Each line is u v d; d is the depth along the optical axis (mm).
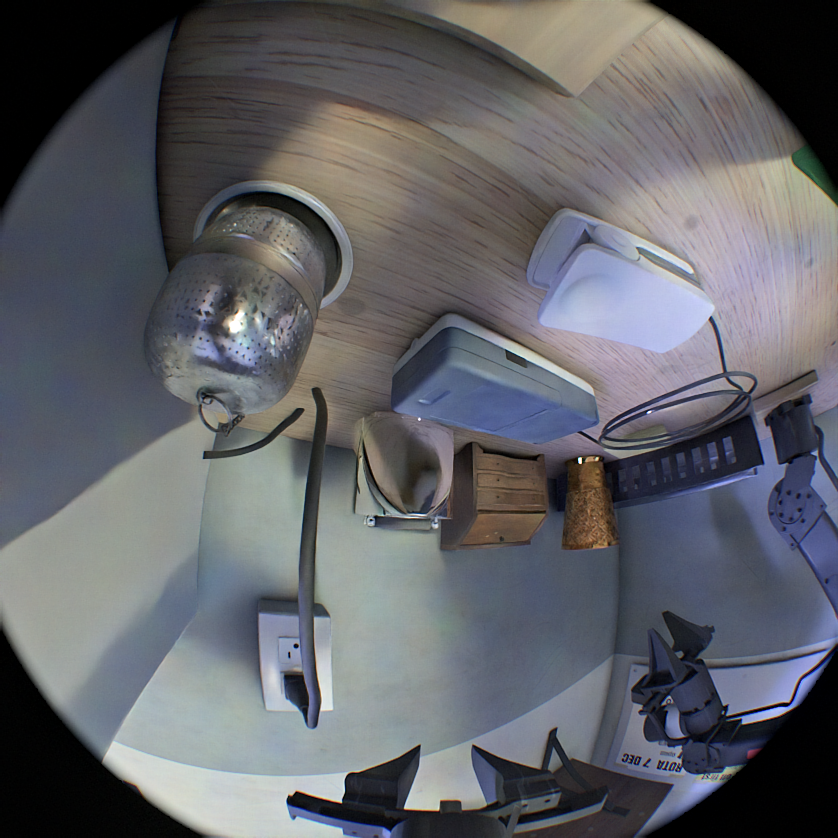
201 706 141
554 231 69
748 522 308
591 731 359
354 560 301
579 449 323
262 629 189
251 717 165
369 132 52
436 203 75
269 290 58
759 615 202
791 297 58
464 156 59
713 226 55
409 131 52
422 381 119
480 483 283
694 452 340
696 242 64
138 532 84
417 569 334
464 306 120
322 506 305
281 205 70
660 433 237
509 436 182
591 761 313
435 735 246
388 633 286
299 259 68
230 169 54
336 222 75
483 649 333
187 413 146
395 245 91
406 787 74
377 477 194
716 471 231
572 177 59
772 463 284
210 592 210
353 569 297
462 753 244
